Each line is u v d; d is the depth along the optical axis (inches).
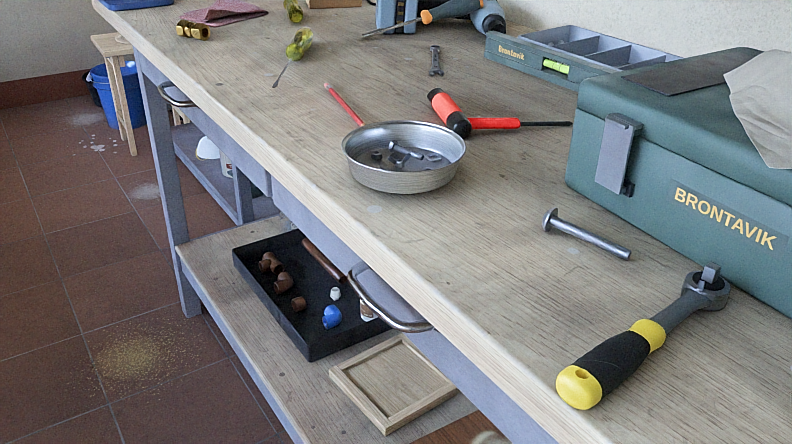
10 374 65.74
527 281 21.94
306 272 64.71
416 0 46.11
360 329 55.47
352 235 25.49
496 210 25.94
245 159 40.94
